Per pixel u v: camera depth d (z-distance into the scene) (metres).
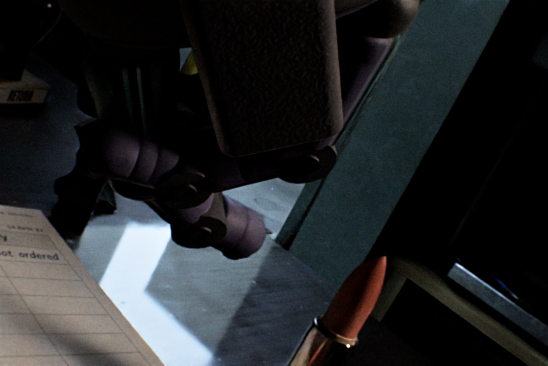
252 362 0.294
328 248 1.906
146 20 0.098
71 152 0.411
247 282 0.367
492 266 2.057
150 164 0.127
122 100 0.119
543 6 1.877
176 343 0.278
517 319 1.779
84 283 0.283
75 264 0.293
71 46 0.690
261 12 0.067
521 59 1.955
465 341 2.891
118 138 0.124
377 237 1.834
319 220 1.924
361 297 0.221
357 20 0.109
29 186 0.340
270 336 0.324
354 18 0.109
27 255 0.279
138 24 0.099
